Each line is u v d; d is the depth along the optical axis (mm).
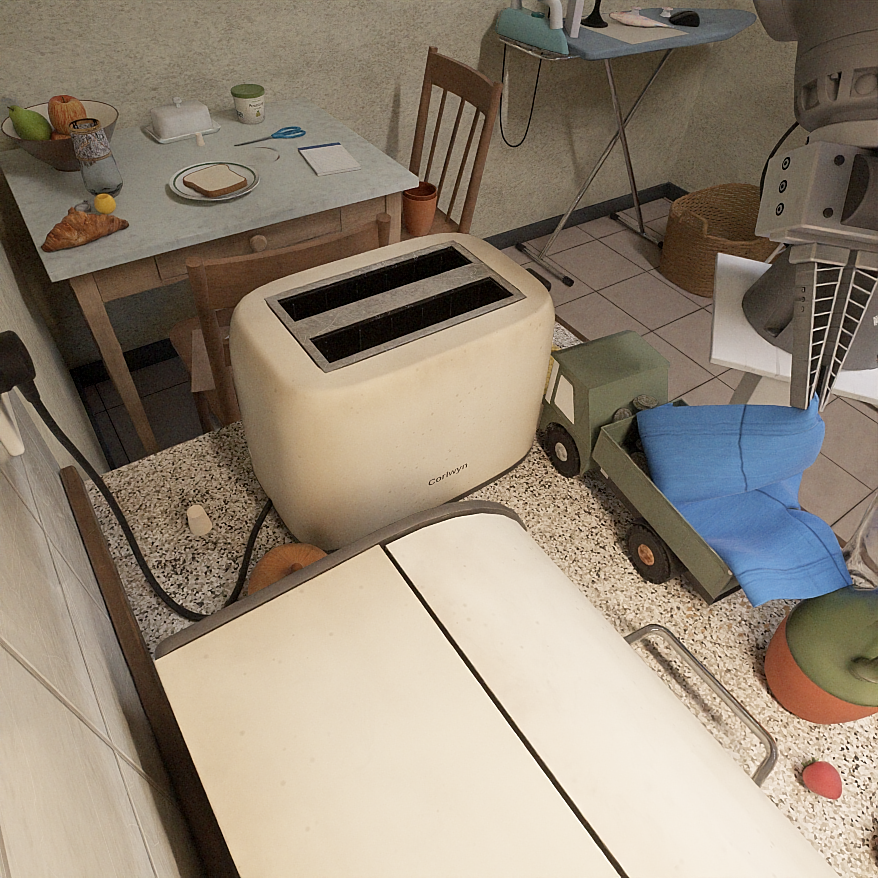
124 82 1508
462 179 2313
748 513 497
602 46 1847
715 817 302
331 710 312
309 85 1772
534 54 1817
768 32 435
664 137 2823
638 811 293
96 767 254
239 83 1662
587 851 276
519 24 1843
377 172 1439
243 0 1541
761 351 946
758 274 1101
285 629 340
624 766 309
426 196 1703
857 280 428
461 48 1968
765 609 537
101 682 340
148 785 334
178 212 1267
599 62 2326
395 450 482
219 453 625
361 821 279
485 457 568
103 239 1183
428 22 1852
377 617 348
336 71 1791
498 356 486
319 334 458
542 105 2303
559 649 355
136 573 529
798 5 397
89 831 209
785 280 936
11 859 146
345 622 345
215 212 1274
